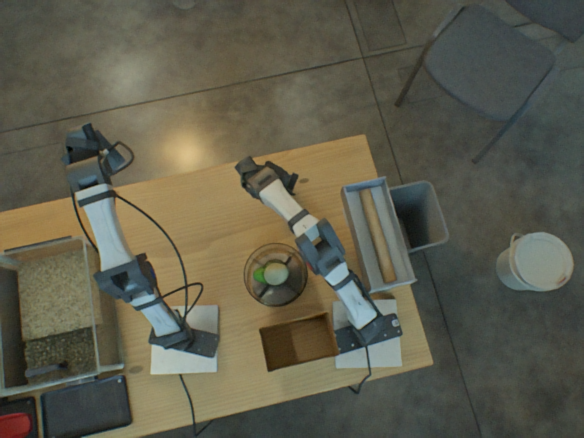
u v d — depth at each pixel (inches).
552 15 76.96
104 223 37.28
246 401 51.65
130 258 37.66
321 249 43.38
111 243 37.30
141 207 57.70
